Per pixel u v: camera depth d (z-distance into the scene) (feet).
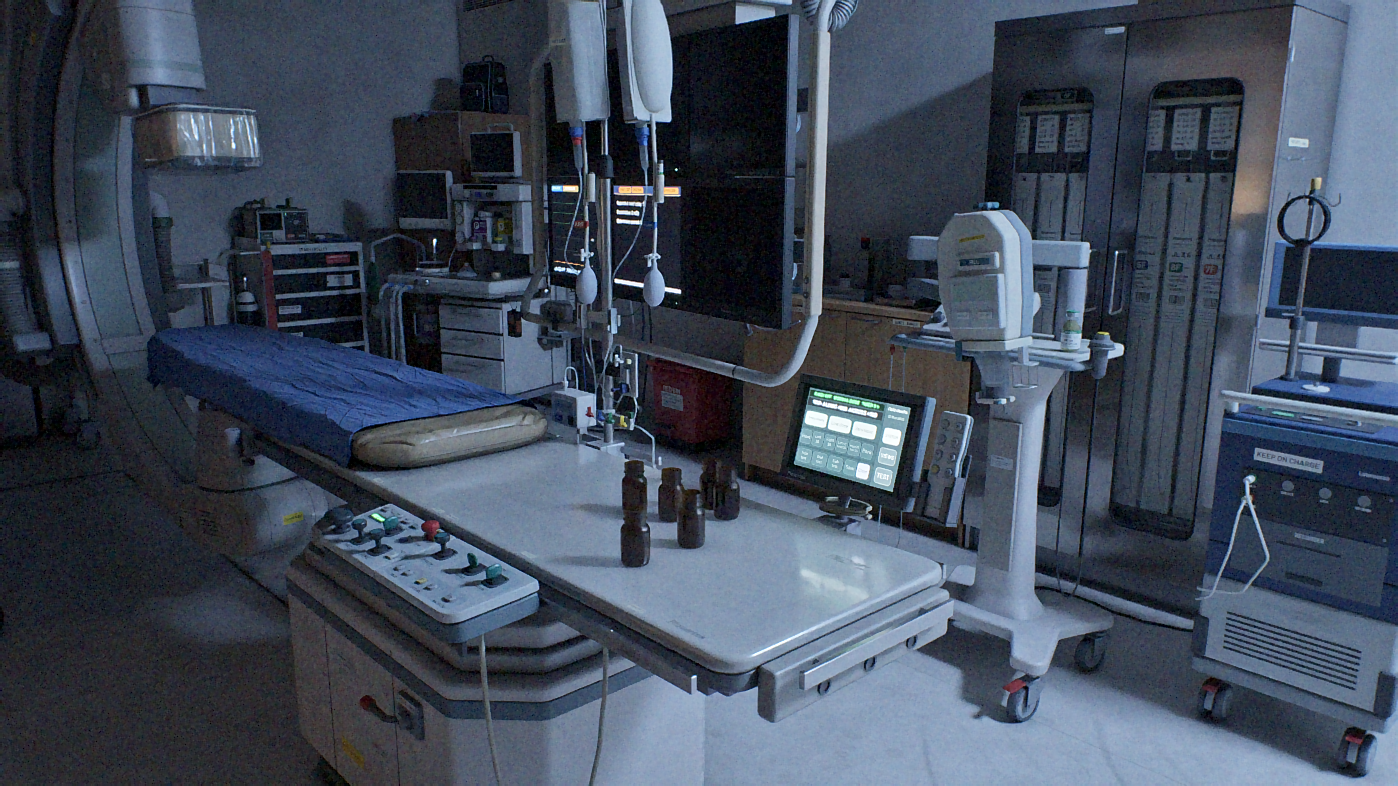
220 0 19.350
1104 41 10.434
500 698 5.684
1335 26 9.946
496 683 5.700
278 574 11.721
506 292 17.944
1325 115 10.171
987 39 13.196
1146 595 11.151
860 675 4.606
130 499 14.407
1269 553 8.070
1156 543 10.785
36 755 8.028
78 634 10.153
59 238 12.040
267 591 11.220
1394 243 10.202
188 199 18.935
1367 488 7.502
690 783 6.639
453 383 8.337
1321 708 7.944
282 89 20.396
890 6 14.226
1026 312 8.052
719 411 17.187
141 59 10.396
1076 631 9.257
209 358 9.455
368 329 22.484
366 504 6.355
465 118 20.117
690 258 9.104
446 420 7.191
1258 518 8.094
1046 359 8.337
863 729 8.490
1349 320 8.666
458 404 7.604
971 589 9.731
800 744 8.258
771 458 14.947
